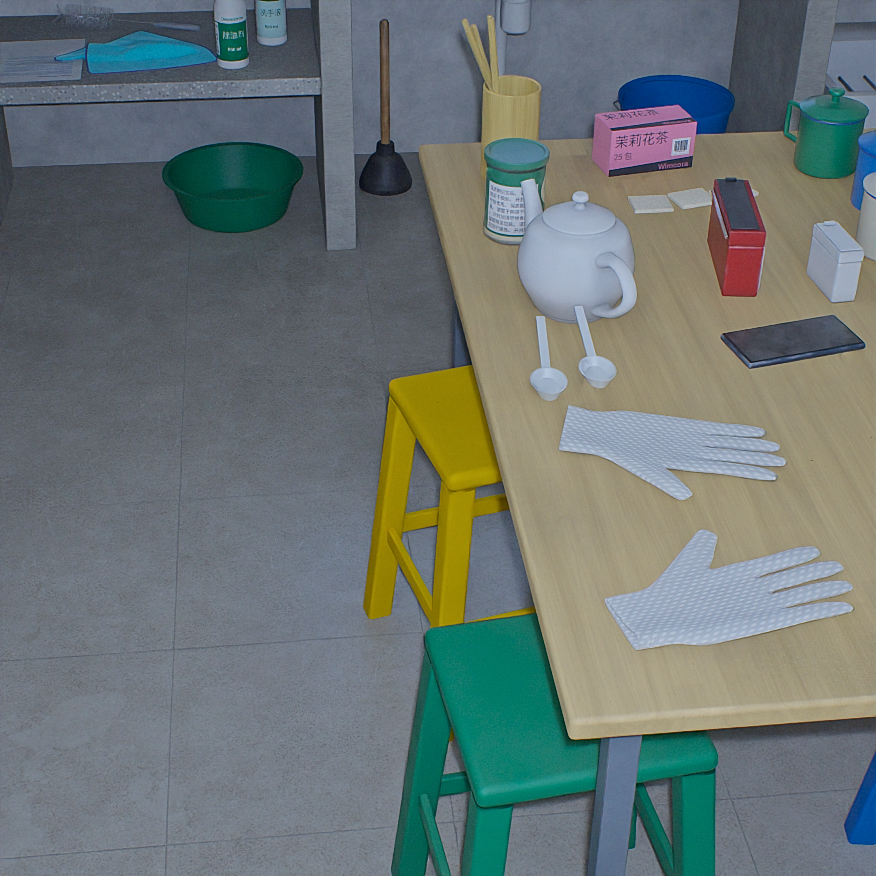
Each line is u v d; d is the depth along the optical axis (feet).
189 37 11.589
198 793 7.121
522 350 5.779
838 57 12.705
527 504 4.972
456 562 6.907
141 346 10.470
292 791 7.137
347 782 7.187
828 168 7.037
